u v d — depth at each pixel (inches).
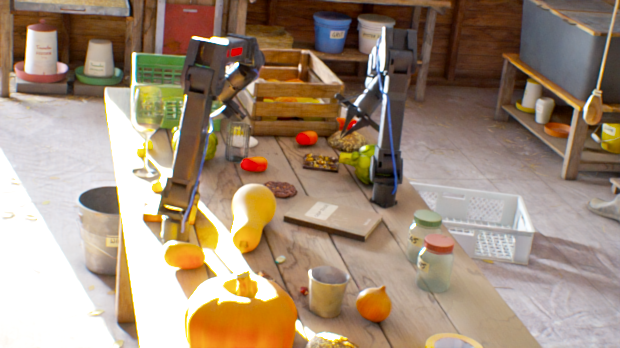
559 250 176.45
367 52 246.33
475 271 93.69
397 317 83.99
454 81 264.98
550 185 205.73
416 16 253.14
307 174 111.42
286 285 87.11
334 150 119.82
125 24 243.34
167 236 91.13
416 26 254.11
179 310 80.99
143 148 110.70
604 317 155.21
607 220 191.79
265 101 124.20
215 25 243.41
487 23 265.01
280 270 89.52
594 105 53.27
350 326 81.72
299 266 90.55
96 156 192.32
